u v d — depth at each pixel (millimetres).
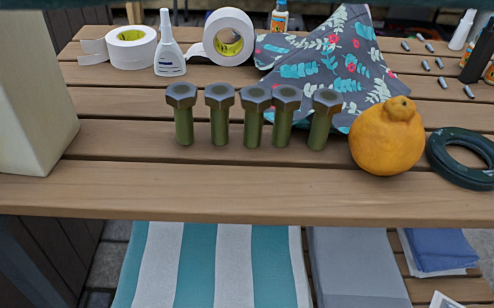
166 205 291
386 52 536
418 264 775
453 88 457
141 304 596
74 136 350
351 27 427
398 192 312
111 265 1102
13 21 243
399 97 282
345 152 350
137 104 399
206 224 731
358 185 316
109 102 400
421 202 303
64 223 886
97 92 415
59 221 859
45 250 791
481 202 305
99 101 401
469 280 779
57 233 848
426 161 344
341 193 308
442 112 412
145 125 370
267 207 294
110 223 1223
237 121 387
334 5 2588
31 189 298
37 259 756
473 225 299
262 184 313
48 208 288
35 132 284
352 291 703
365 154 301
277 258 693
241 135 364
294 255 703
